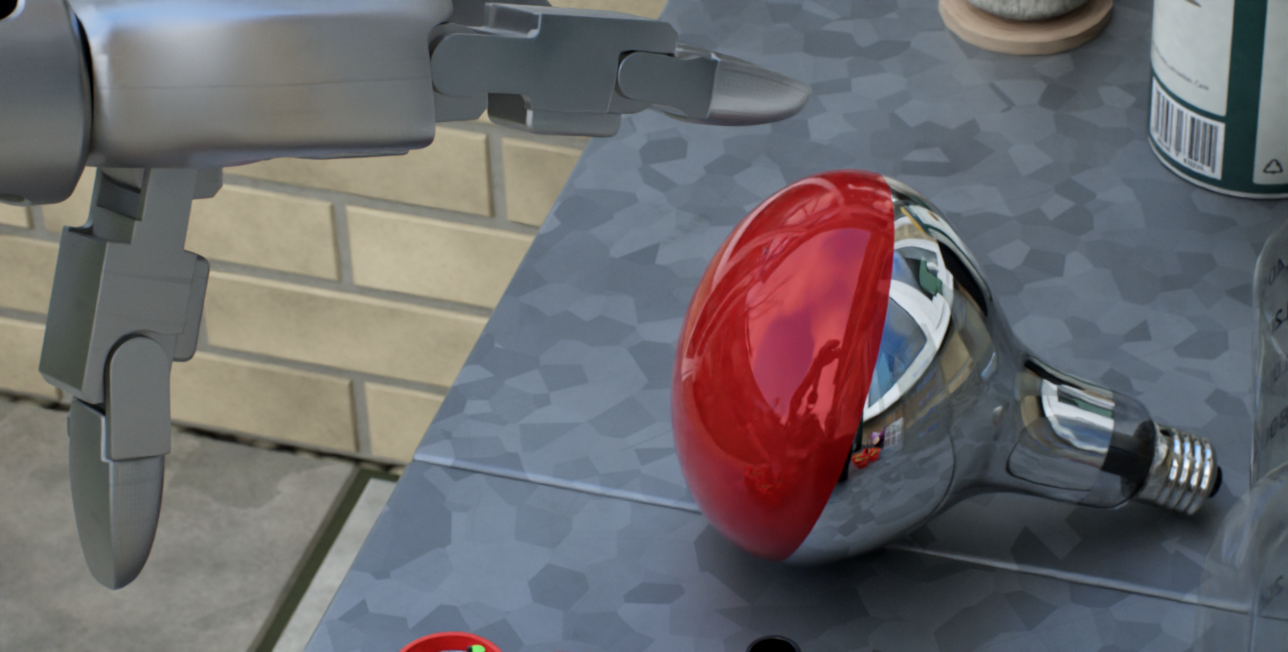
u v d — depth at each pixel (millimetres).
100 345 817
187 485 2580
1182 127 1323
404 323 2500
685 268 1306
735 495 1130
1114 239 1310
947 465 1129
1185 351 1260
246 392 2586
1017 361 1153
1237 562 1177
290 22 798
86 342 818
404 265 2468
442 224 2438
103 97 795
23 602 2491
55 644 2458
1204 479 1180
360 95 806
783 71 1399
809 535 1128
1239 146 1313
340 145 809
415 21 809
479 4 883
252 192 2473
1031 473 1163
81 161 794
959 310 1122
